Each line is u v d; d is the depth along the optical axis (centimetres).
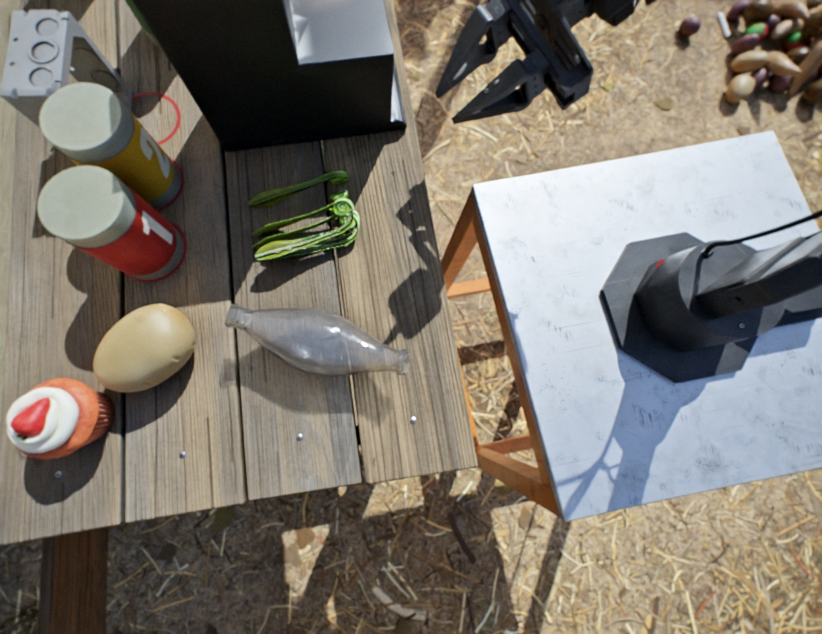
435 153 139.9
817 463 50.2
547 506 52.8
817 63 138.1
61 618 70.2
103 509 39.9
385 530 113.7
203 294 44.8
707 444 50.3
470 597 110.6
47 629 67.9
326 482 40.9
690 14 154.9
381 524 114.0
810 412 51.5
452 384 43.3
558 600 110.9
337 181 47.6
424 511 115.0
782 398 51.8
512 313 53.4
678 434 50.5
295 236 46.6
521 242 55.6
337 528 113.5
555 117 144.2
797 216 57.3
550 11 33.8
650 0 34.7
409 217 47.4
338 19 39.1
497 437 119.8
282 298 45.0
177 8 31.5
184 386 42.6
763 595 112.6
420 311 45.0
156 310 39.0
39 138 48.5
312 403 42.6
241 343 43.8
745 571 113.8
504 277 54.4
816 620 111.6
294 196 47.7
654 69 149.4
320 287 45.3
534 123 143.4
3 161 48.8
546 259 55.1
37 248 45.5
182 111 49.8
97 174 35.6
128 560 110.6
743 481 49.5
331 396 42.8
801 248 38.0
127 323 37.9
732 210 57.3
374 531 113.5
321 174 48.4
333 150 49.1
